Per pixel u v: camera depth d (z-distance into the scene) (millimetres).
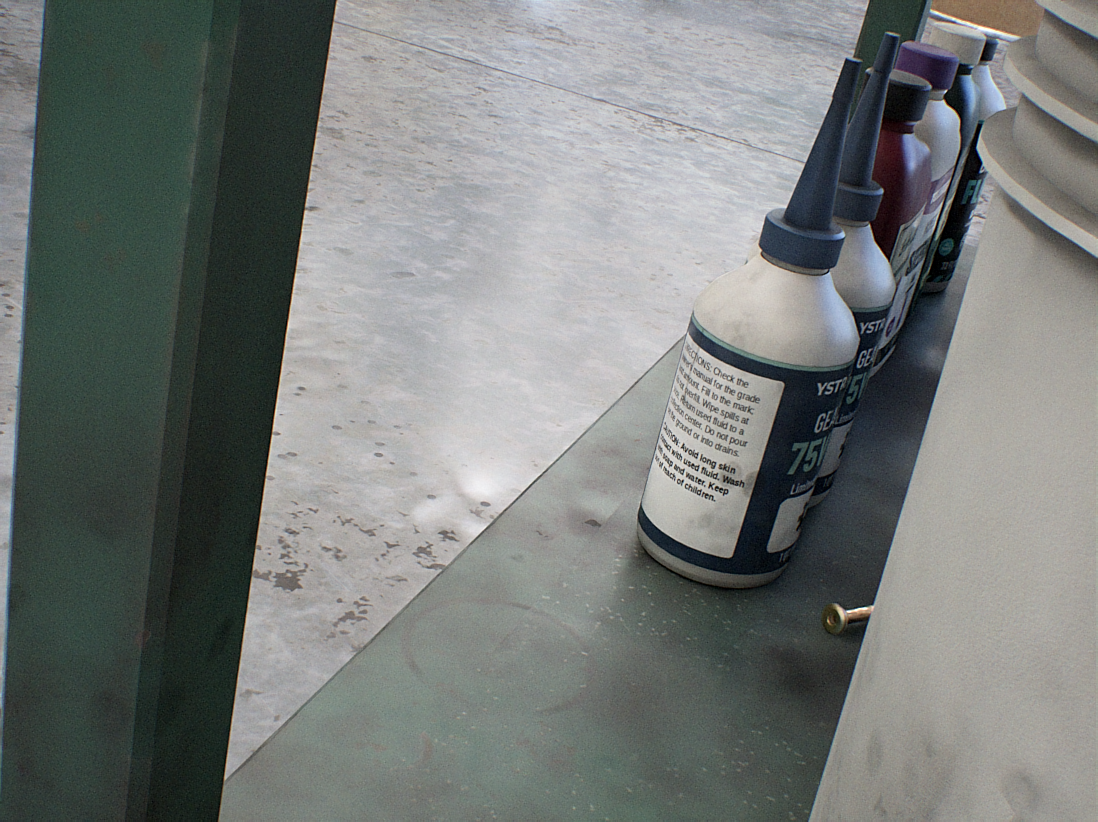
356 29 2612
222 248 345
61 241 350
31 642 399
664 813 610
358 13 2728
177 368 351
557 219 1899
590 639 713
